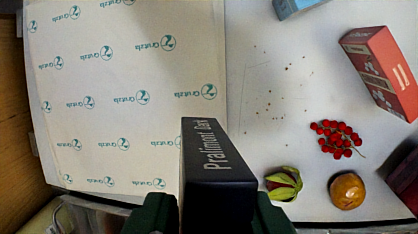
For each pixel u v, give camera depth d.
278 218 0.071
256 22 0.229
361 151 0.249
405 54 0.212
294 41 0.229
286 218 0.071
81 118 0.282
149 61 0.250
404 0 0.196
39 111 0.296
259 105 0.252
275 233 0.063
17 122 0.294
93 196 0.330
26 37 0.267
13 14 0.276
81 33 0.251
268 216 0.072
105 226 0.372
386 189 0.258
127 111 0.270
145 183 0.294
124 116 0.272
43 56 0.266
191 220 0.068
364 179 0.258
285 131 0.256
